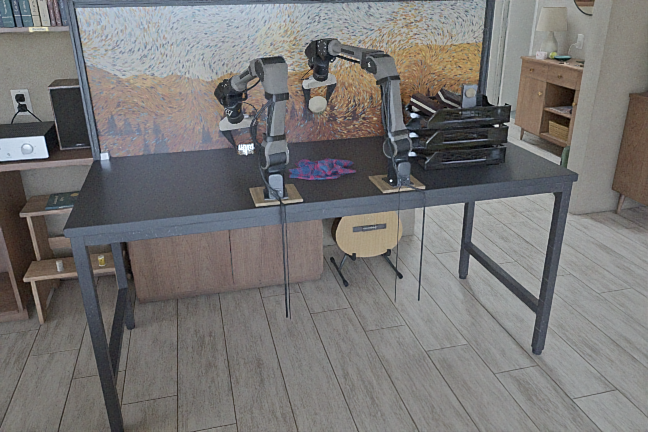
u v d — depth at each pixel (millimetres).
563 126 4700
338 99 2385
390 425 1935
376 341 2388
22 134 2288
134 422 1960
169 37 2117
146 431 1920
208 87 2225
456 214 3681
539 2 5322
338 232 2794
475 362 2250
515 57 6294
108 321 2552
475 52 2467
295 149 2306
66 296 2761
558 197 2029
